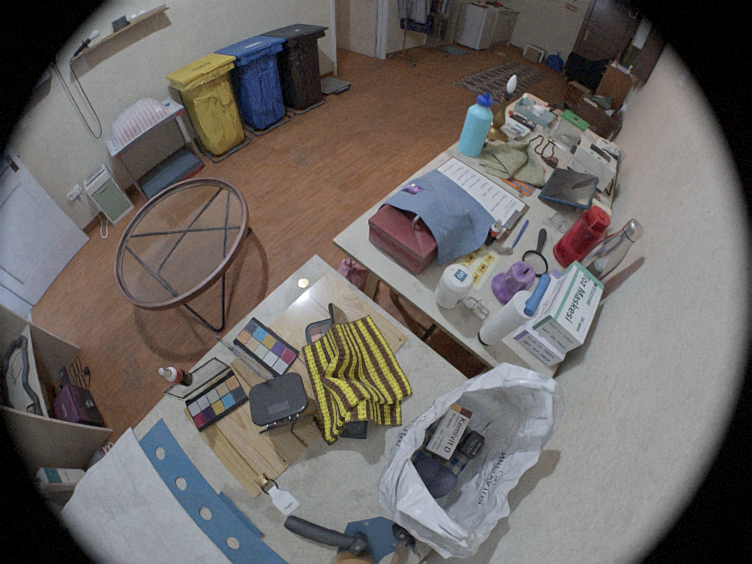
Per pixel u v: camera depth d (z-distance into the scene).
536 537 0.256
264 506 0.454
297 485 0.481
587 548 0.167
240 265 1.585
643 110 0.930
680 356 0.230
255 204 1.807
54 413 0.854
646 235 0.507
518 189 0.862
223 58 1.459
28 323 0.844
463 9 3.183
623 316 0.455
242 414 0.539
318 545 0.421
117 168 1.659
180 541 0.378
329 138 2.161
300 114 2.357
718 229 0.223
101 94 1.154
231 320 1.429
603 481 0.233
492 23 3.328
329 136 2.175
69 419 0.863
